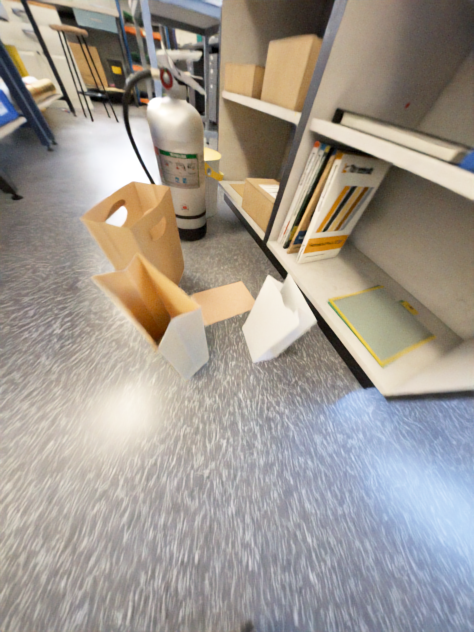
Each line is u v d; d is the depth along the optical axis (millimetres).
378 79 333
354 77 318
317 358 502
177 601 237
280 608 246
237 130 773
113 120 1915
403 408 453
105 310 490
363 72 316
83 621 215
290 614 244
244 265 698
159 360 433
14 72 904
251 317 438
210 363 447
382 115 398
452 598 271
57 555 244
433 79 364
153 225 349
